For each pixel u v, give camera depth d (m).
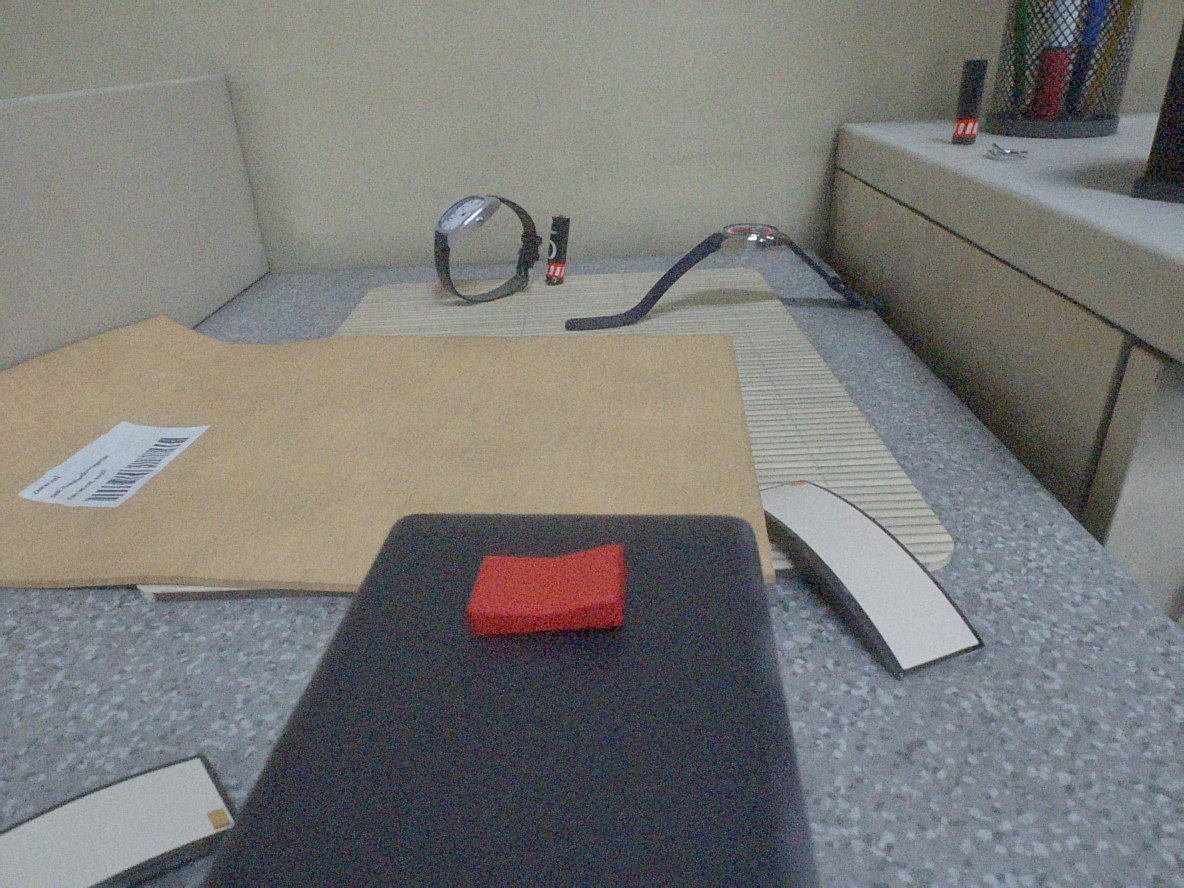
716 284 0.575
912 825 0.187
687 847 0.098
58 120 0.420
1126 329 0.286
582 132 0.635
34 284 0.399
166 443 0.384
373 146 0.642
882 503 0.306
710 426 0.363
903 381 0.417
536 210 0.665
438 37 0.604
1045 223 0.335
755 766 0.108
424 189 0.658
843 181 0.621
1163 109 0.317
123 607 0.277
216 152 0.594
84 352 0.424
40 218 0.404
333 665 0.130
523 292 0.580
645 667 0.126
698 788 0.105
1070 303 0.320
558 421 0.376
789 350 0.453
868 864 0.179
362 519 0.306
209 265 0.579
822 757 0.206
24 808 0.203
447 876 0.096
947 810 0.191
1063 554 0.278
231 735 0.223
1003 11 0.590
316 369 0.450
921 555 0.275
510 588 0.136
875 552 0.260
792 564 0.274
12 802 0.205
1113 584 0.262
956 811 0.190
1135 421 0.285
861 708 0.221
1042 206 0.338
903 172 0.495
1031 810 0.189
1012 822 0.187
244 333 0.541
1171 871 0.173
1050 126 0.500
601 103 0.625
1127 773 0.197
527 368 0.438
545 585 0.137
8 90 0.625
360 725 0.118
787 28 0.598
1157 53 0.601
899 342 0.467
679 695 0.120
